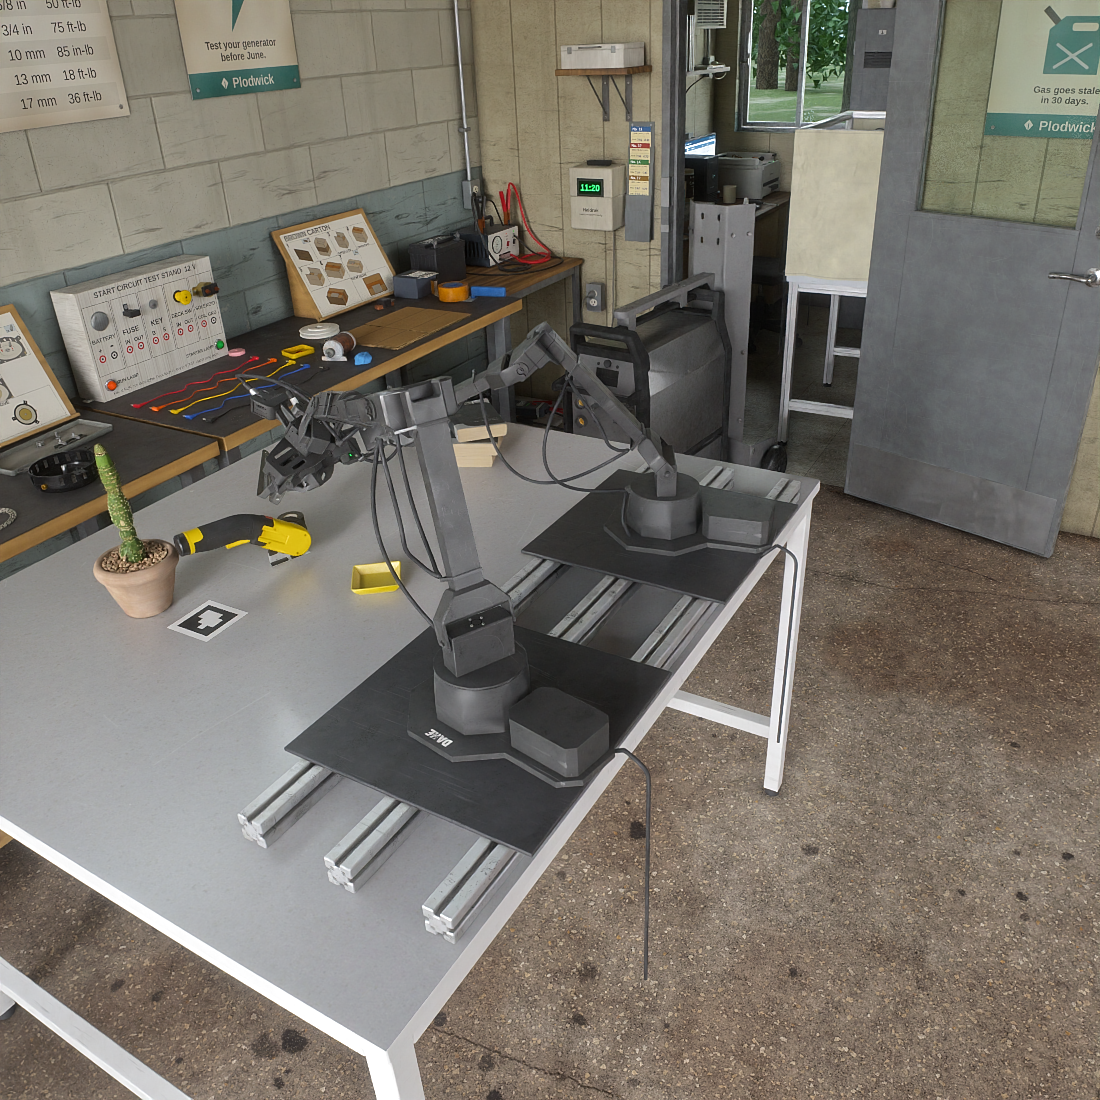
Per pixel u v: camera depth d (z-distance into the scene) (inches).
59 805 46.84
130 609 61.48
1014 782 92.28
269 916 40.43
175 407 97.12
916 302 128.81
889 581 126.38
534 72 145.56
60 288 97.54
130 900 41.74
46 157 92.93
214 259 114.23
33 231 93.55
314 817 45.61
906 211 124.89
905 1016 70.89
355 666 56.50
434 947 38.77
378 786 44.77
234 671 56.51
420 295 132.45
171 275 103.48
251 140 115.00
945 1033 69.44
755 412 182.40
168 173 105.82
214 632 60.34
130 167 101.46
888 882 82.33
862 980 73.88
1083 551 131.14
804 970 74.98
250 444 126.12
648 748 99.32
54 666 57.64
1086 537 134.59
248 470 83.01
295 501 77.01
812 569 129.98
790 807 90.92
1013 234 116.22
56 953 78.84
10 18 86.31
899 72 118.41
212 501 77.70
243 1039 71.46
